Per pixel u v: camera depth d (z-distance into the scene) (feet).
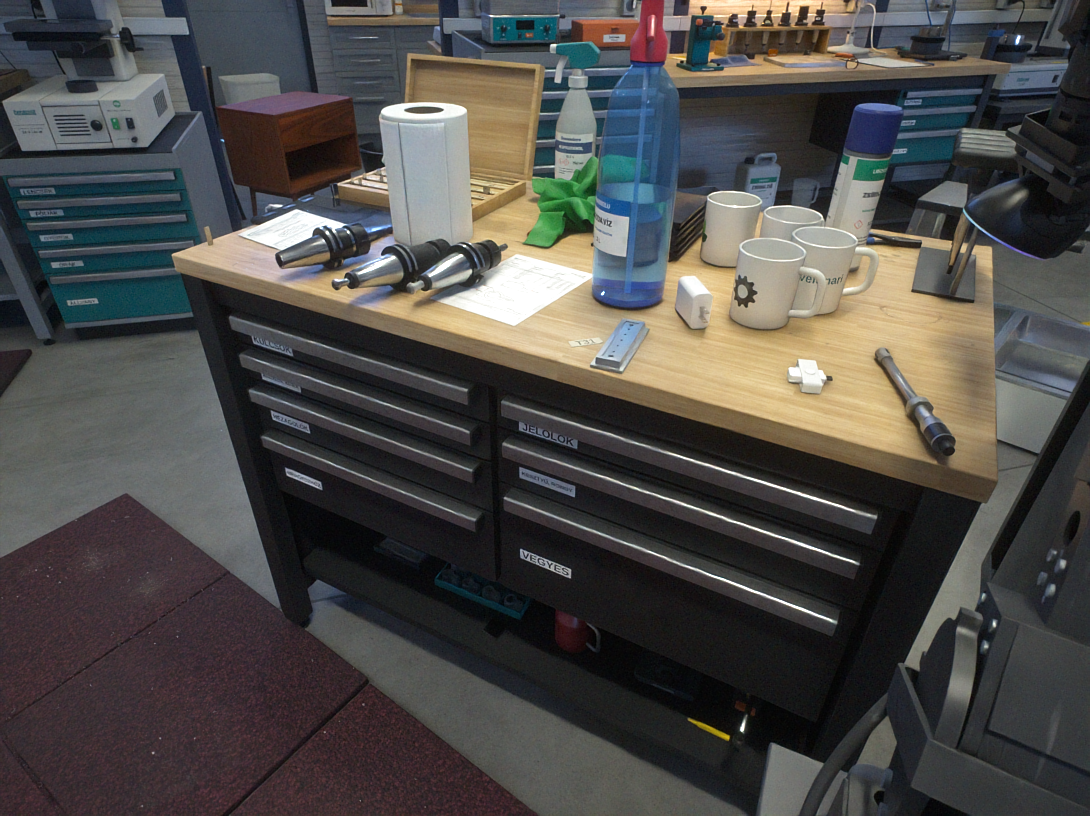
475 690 4.757
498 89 4.490
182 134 8.513
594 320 2.978
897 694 1.117
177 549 5.753
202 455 6.928
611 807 4.123
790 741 3.899
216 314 3.701
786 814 1.358
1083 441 3.753
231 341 3.836
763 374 2.609
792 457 2.463
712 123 12.076
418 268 3.178
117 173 7.871
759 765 3.782
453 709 4.637
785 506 2.536
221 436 7.201
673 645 3.324
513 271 3.424
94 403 7.693
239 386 3.972
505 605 4.616
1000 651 0.913
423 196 3.503
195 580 5.473
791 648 2.965
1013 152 2.907
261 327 3.539
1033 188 2.461
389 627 5.190
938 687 0.980
